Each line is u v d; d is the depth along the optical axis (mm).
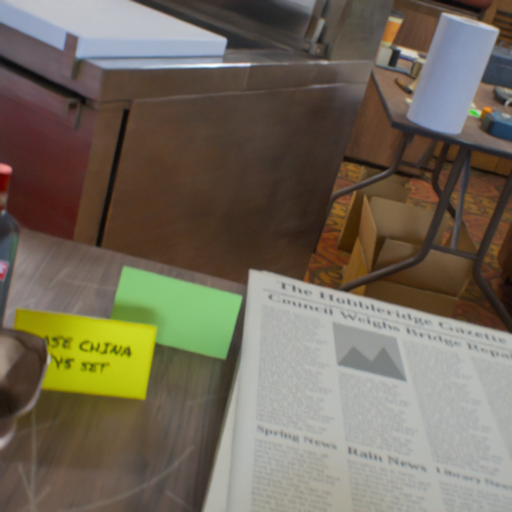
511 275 2949
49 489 535
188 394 671
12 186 1120
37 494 529
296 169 1492
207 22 1462
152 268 858
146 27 1135
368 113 4024
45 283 773
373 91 3981
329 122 1516
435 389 730
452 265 2269
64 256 832
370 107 4012
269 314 777
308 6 1382
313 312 805
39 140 1073
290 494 553
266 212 1472
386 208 2556
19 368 506
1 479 532
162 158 1152
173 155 1170
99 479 556
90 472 560
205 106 1180
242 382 660
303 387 677
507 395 754
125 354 641
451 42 1744
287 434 613
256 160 1363
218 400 674
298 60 1354
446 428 677
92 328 632
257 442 595
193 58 1159
